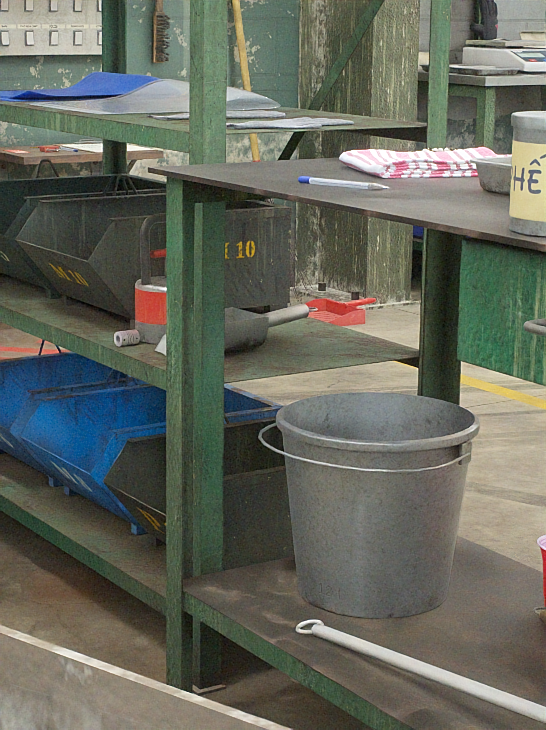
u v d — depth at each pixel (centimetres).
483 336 177.4
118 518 305.4
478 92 565.0
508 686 208.9
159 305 274.7
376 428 249.9
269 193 205.9
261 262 299.4
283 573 248.7
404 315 567.7
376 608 230.4
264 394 452.3
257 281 299.7
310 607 235.0
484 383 469.0
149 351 271.0
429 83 260.3
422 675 205.0
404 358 268.9
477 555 258.0
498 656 218.4
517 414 434.6
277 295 302.8
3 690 48.6
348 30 585.0
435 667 203.8
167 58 558.4
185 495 243.1
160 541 290.3
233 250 295.5
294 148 301.4
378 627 227.9
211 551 254.3
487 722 198.4
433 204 194.5
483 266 176.1
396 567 228.6
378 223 574.1
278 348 274.8
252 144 571.2
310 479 228.6
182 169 229.1
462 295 179.6
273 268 301.1
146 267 274.7
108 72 353.4
